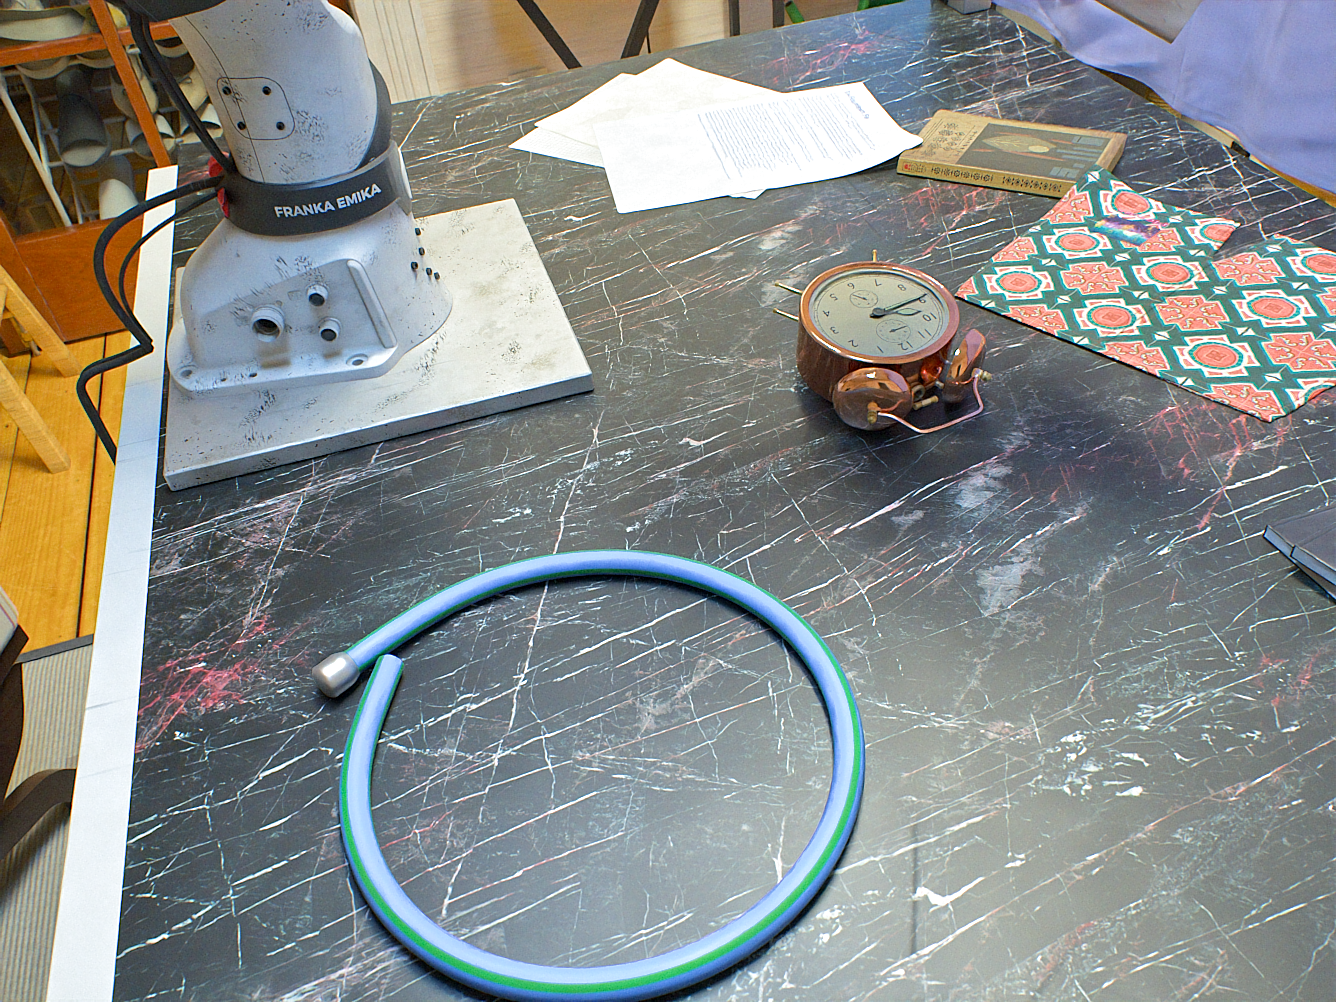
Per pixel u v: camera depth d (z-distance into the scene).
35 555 1.920
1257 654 0.603
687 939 0.511
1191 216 0.944
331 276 0.816
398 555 0.721
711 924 0.516
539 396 0.827
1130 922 0.500
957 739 0.579
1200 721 0.575
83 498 2.027
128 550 0.753
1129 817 0.538
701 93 1.238
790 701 0.606
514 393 0.819
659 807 0.564
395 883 0.533
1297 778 0.546
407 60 2.203
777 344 0.863
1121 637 0.620
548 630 0.661
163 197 0.798
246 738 0.621
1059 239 0.936
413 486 0.773
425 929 0.510
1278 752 0.558
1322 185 0.962
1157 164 1.022
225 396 0.845
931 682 0.608
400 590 0.697
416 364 0.855
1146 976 0.482
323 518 0.756
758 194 1.048
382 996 0.505
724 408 0.808
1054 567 0.663
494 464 0.783
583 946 0.513
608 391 0.836
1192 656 0.606
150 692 0.653
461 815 0.571
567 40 2.295
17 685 1.343
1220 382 0.775
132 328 0.857
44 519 1.991
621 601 0.673
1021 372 0.808
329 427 0.804
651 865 0.541
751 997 0.489
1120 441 0.742
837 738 0.570
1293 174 0.981
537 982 0.487
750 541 0.702
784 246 0.974
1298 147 0.968
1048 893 0.513
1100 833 0.533
